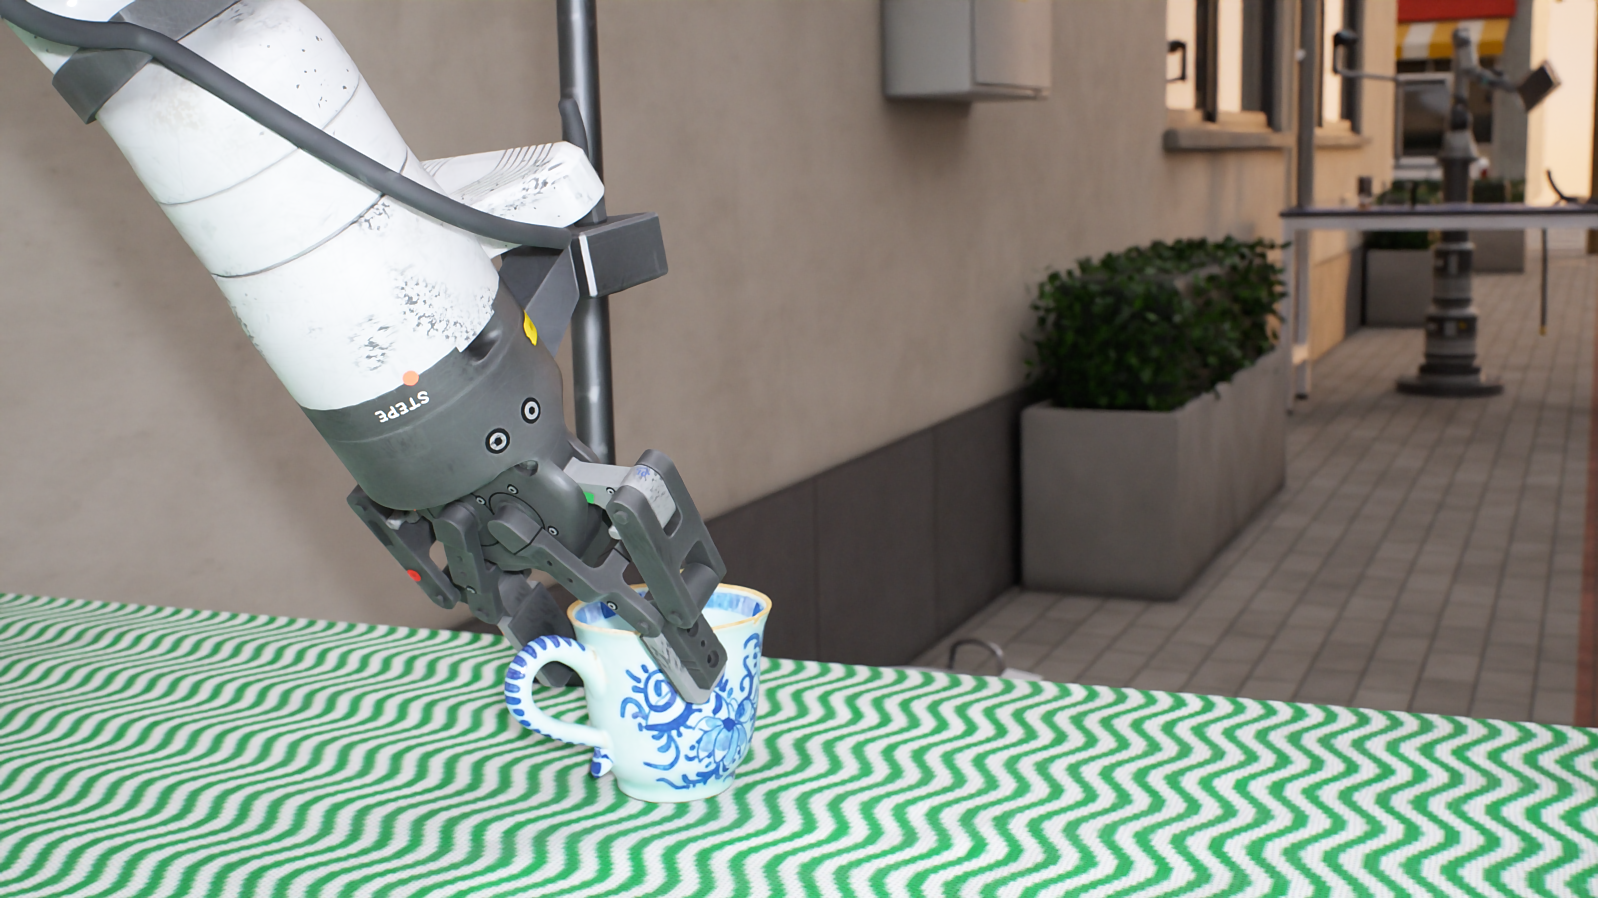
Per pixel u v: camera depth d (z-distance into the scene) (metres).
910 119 3.402
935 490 3.579
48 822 0.651
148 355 1.636
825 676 0.811
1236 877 0.575
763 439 2.860
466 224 0.504
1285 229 6.554
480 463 0.547
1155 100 5.240
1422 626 3.668
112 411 1.600
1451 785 0.653
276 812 0.655
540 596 0.654
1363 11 9.616
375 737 0.740
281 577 1.817
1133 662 3.460
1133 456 3.905
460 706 0.780
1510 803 0.634
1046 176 4.249
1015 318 4.071
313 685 0.817
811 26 2.962
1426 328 7.157
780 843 0.614
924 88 3.228
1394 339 9.181
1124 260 4.149
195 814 0.655
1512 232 13.618
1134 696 0.770
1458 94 6.984
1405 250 9.791
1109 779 0.669
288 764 0.708
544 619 0.655
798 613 2.980
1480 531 4.559
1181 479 3.910
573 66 0.778
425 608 2.045
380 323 0.515
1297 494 5.108
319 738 0.740
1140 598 3.950
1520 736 0.706
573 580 0.584
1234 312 4.576
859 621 3.233
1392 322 9.806
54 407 1.539
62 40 0.441
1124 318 3.885
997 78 3.320
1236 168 6.440
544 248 0.606
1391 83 10.927
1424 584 4.020
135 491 1.629
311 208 0.496
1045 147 4.231
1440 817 0.623
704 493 2.677
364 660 0.857
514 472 0.564
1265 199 7.021
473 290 0.535
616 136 2.394
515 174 0.562
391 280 0.513
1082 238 4.568
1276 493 5.109
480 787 0.677
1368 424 6.373
